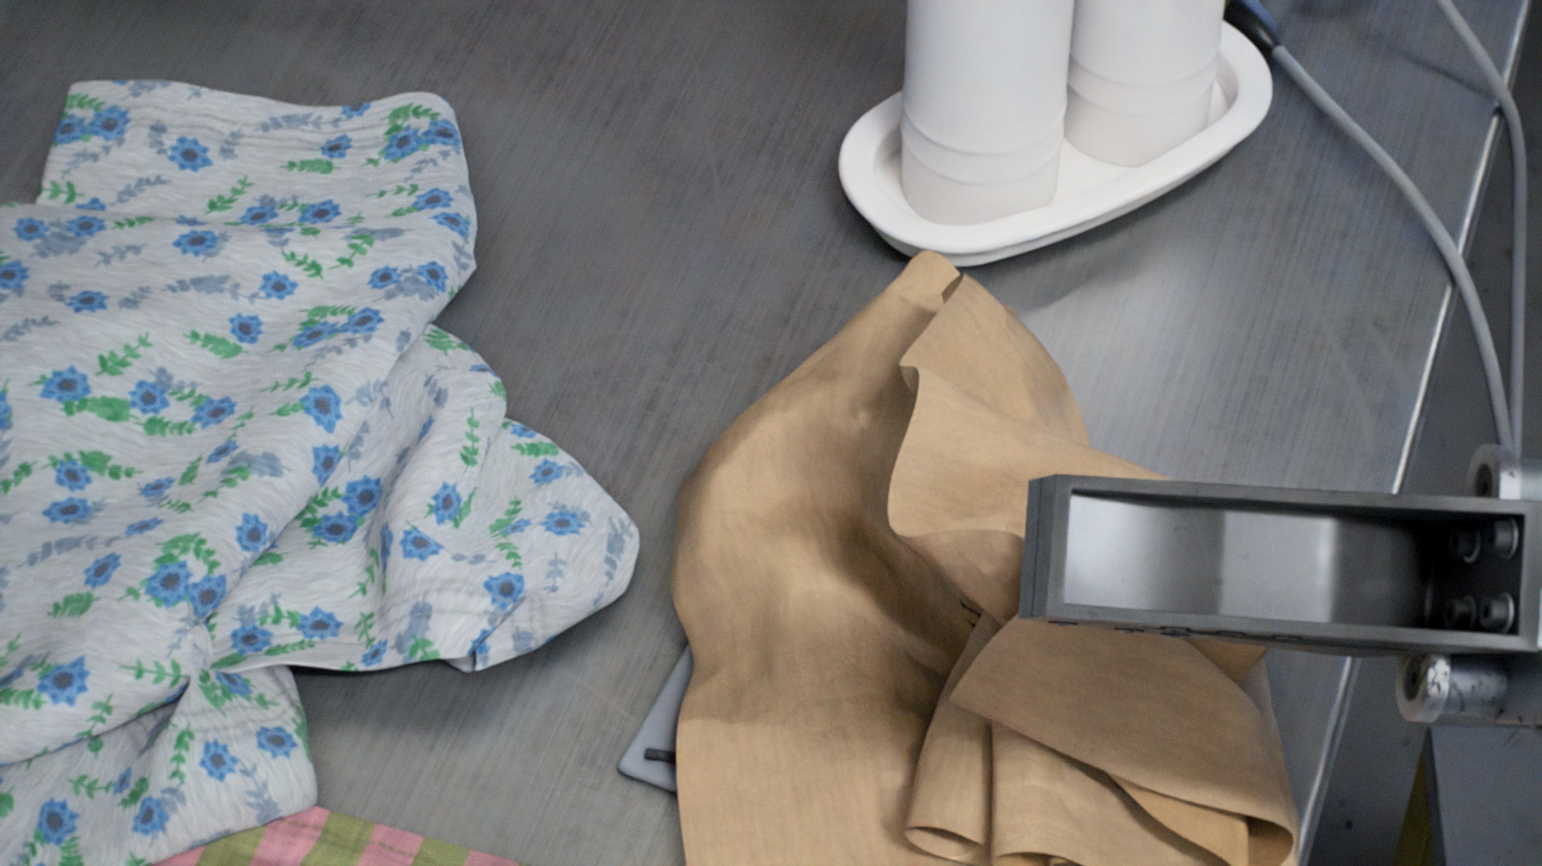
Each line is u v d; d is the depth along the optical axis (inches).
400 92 38.48
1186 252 36.80
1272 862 30.08
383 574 32.85
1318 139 38.01
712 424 35.10
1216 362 35.71
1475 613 23.23
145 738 31.78
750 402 35.30
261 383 33.94
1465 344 82.40
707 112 38.28
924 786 30.36
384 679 32.85
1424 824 51.45
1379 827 72.81
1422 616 23.99
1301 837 31.67
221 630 32.68
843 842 30.90
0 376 33.72
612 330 35.99
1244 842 29.97
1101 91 36.59
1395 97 38.48
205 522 32.05
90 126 37.64
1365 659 75.88
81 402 33.64
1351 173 37.64
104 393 33.78
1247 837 30.06
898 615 32.42
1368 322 36.11
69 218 35.59
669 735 32.21
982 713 29.63
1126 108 36.61
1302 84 38.16
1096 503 23.58
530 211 37.20
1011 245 36.35
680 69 38.76
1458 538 23.31
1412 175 37.62
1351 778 73.68
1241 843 29.93
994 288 36.43
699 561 32.46
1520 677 24.35
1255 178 37.58
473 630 32.15
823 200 37.33
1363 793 73.41
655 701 32.51
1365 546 23.54
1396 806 73.18
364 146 37.54
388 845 31.48
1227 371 35.62
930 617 32.81
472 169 37.64
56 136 37.58
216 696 31.48
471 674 32.89
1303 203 37.32
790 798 30.97
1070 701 29.55
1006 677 29.42
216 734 31.20
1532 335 82.61
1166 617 23.09
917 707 31.54
